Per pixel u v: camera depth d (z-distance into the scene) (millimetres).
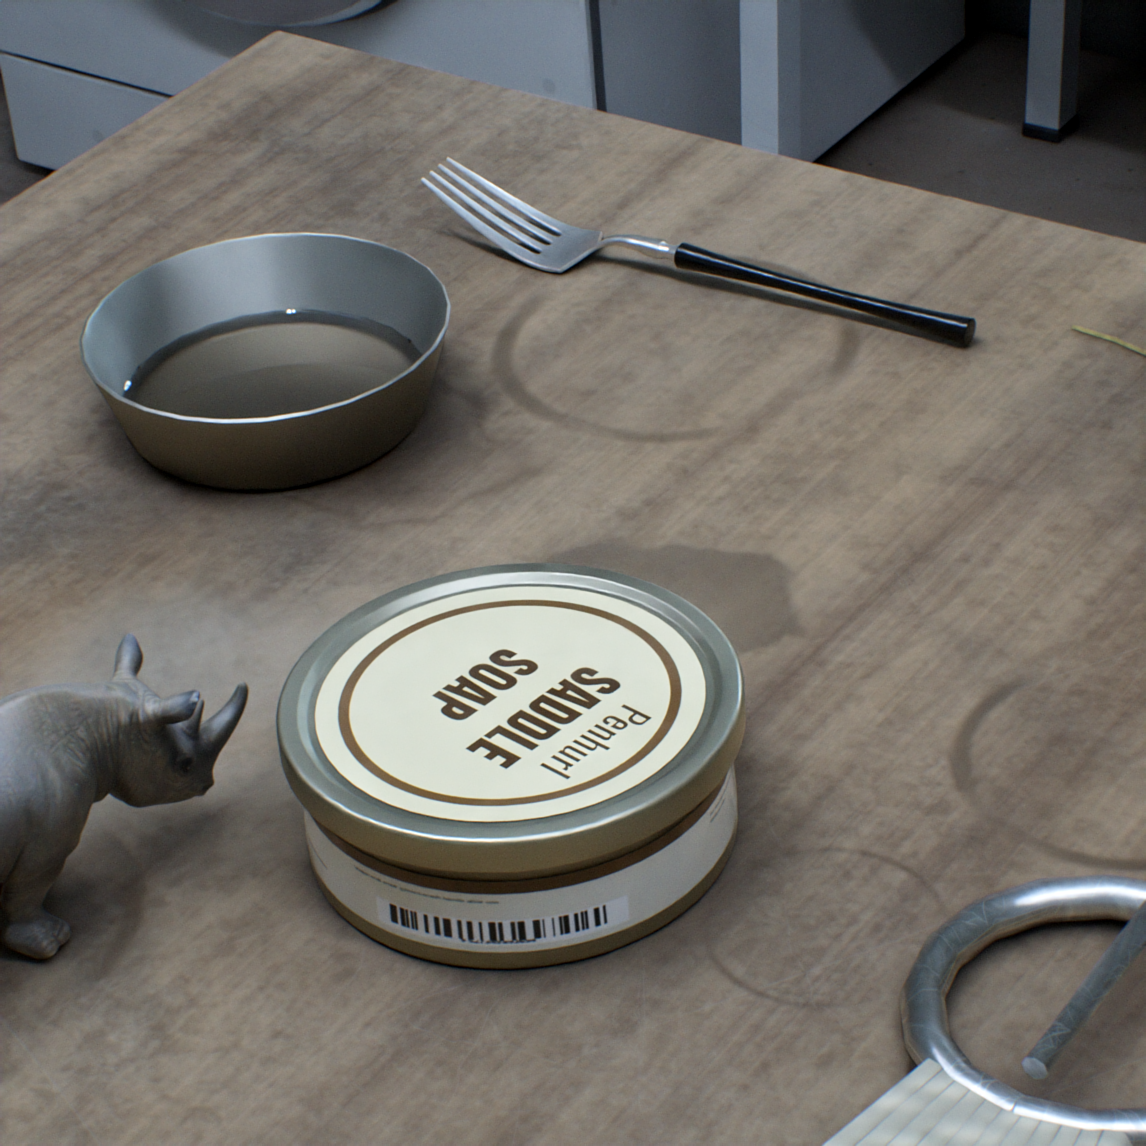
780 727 839
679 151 1091
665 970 769
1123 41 2911
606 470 940
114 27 2727
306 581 907
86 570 919
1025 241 1027
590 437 955
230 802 831
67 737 772
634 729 778
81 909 802
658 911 776
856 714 841
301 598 900
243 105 1140
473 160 1096
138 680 795
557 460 947
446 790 765
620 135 1103
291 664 876
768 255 1032
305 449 930
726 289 1017
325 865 788
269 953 784
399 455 955
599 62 2471
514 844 747
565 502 929
